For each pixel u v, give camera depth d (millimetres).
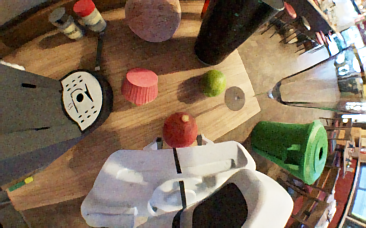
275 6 130
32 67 103
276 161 859
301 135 703
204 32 181
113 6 198
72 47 156
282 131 906
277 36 1950
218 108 263
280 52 1861
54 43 134
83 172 125
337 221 684
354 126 1885
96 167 140
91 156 141
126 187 67
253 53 1548
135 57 213
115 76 190
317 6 1138
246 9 105
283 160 681
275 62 1725
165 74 231
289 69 1874
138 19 143
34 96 67
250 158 116
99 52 175
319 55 2989
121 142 172
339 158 1658
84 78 142
